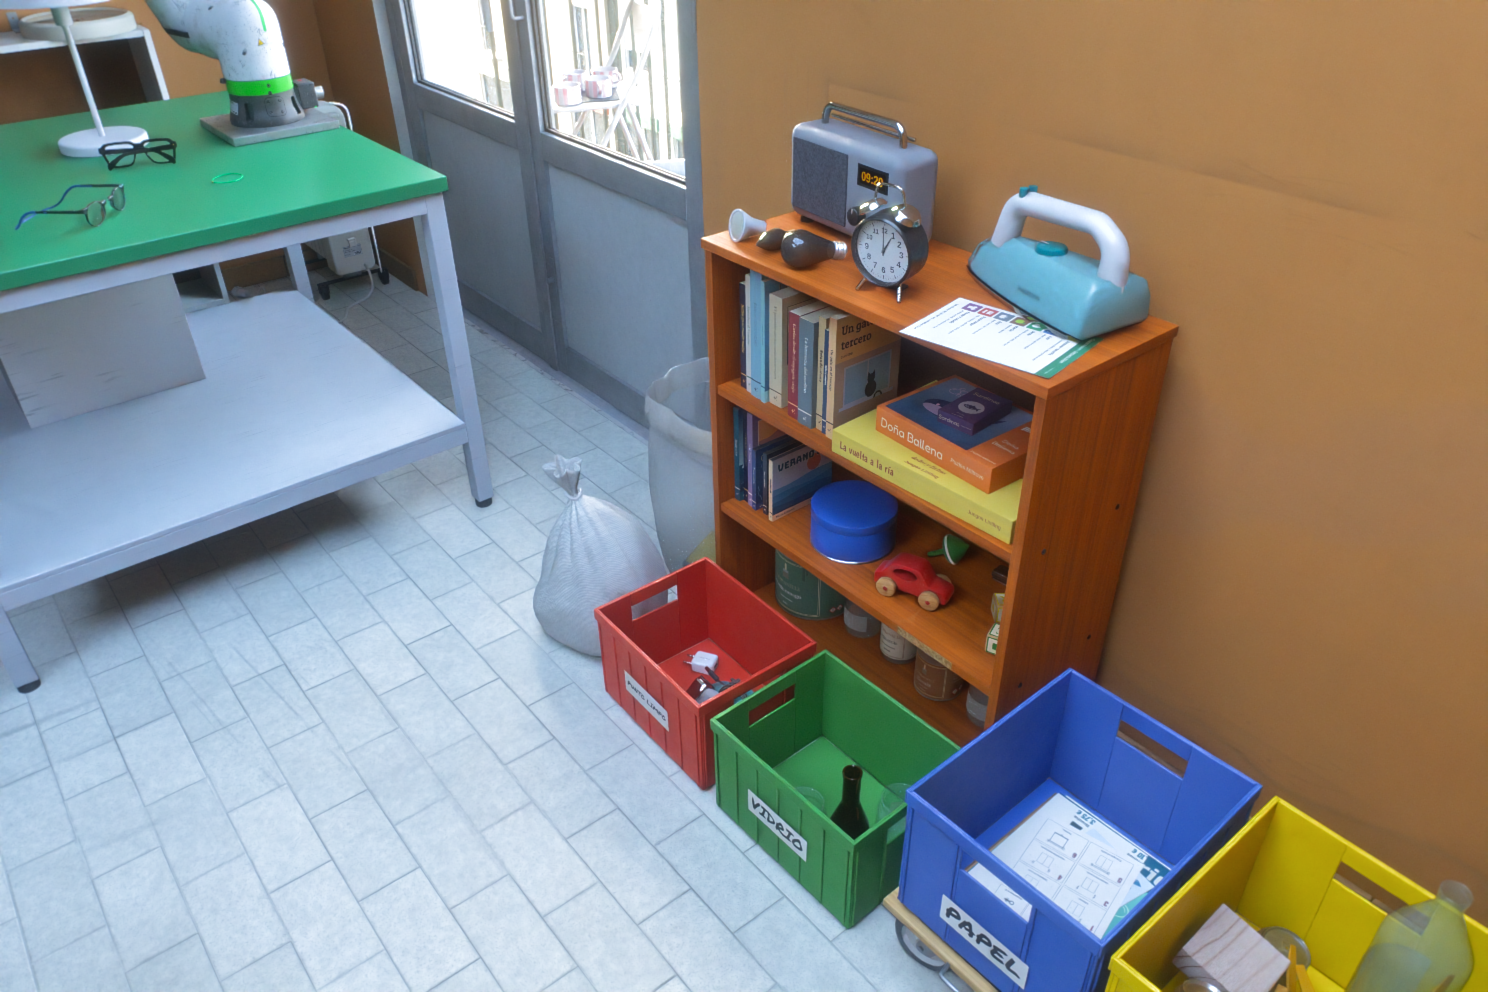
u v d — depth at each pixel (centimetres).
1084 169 143.7
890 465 152.3
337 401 243.0
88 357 235.1
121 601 219.6
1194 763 135.4
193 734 187.9
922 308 142.5
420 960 150.7
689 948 151.8
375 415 237.2
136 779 179.4
